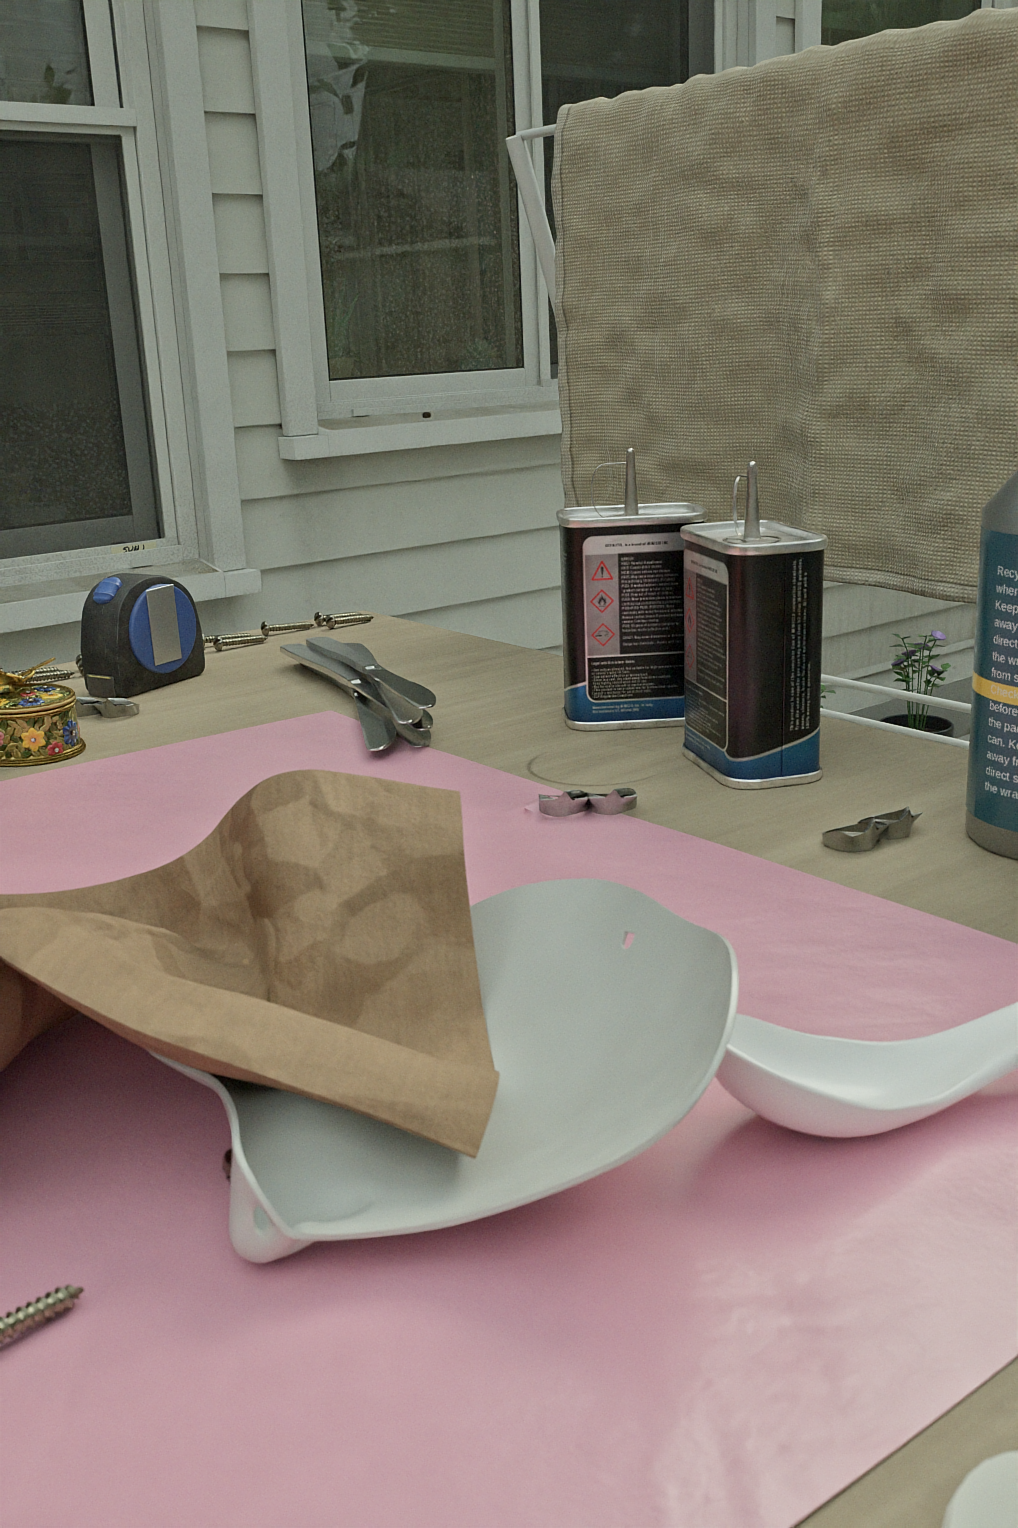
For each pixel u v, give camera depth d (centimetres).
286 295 227.1
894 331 82.1
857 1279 31.2
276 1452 27.0
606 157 96.4
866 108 79.9
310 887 41.2
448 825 42.2
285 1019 34.4
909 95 77.7
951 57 75.2
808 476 87.8
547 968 40.4
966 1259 31.7
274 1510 25.7
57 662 218.7
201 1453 27.0
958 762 66.3
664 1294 30.9
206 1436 27.4
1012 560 51.6
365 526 247.9
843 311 83.5
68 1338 30.3
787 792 63.1
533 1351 29.3
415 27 260.1
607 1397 28.0
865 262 82.1
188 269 216.3
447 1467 26.5
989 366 77.0
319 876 41.4
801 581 61.5
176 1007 33.7
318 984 40.1
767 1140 36.5
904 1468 26.2
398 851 41.6
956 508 79.7
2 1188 35.8
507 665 88.6
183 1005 33.9
